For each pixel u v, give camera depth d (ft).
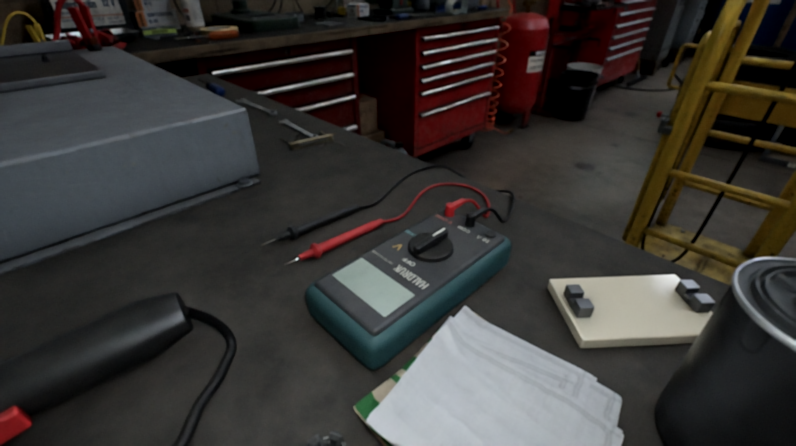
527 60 9.317
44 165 1.229
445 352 0.905
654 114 11.393
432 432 0.749
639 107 11.963
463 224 1.240
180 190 1.557
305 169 1.868
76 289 1.172
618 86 13.881
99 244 1.363
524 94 9.773
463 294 1.074
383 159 1.964
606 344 0.978
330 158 1.975
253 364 0.950
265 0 6.294
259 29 4.874
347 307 0.939
